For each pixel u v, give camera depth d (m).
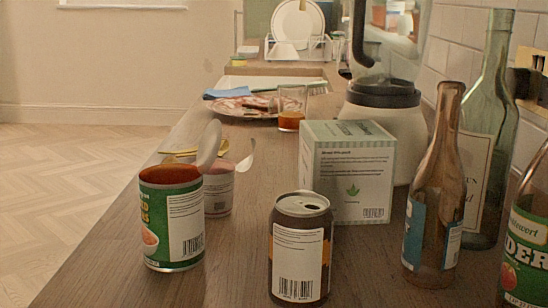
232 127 1.212
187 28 4.471
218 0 4.387
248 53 2.434
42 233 2.636
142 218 0.584
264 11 3.380
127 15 4.450
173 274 0.584
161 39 4.508
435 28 1.189
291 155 1.013
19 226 2.709
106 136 4.374
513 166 0.772
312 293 0.500
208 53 4.536
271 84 2.198
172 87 4.645
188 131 1.172
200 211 0.589
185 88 4.644
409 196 0.554
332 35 2.439
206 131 0.614
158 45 4.526
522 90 0.717
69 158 3.797
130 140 4.270
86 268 0.594
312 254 0.486
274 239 0.494
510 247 0.496
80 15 4.462
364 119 0.786
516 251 0.488
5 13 4.475
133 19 4.460
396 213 0.756
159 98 4.682
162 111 4.702
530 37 0.728
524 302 0.490
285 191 0.831
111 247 0.643
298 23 2.522
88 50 4.559
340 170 0.686
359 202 0.705
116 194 3.149
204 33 4.481
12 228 2.685
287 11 2.512
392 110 0.816
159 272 0.588
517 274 0.490
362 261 0.620
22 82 4.671
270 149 1.049
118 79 4.636
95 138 4.311
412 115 0.830
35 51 4.575
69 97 4.703
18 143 4.140
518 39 0.765
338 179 0.690
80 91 4.682
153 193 0.558
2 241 2.547
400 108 0.818
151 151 3.991
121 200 0.785
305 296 0.499
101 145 4.122
